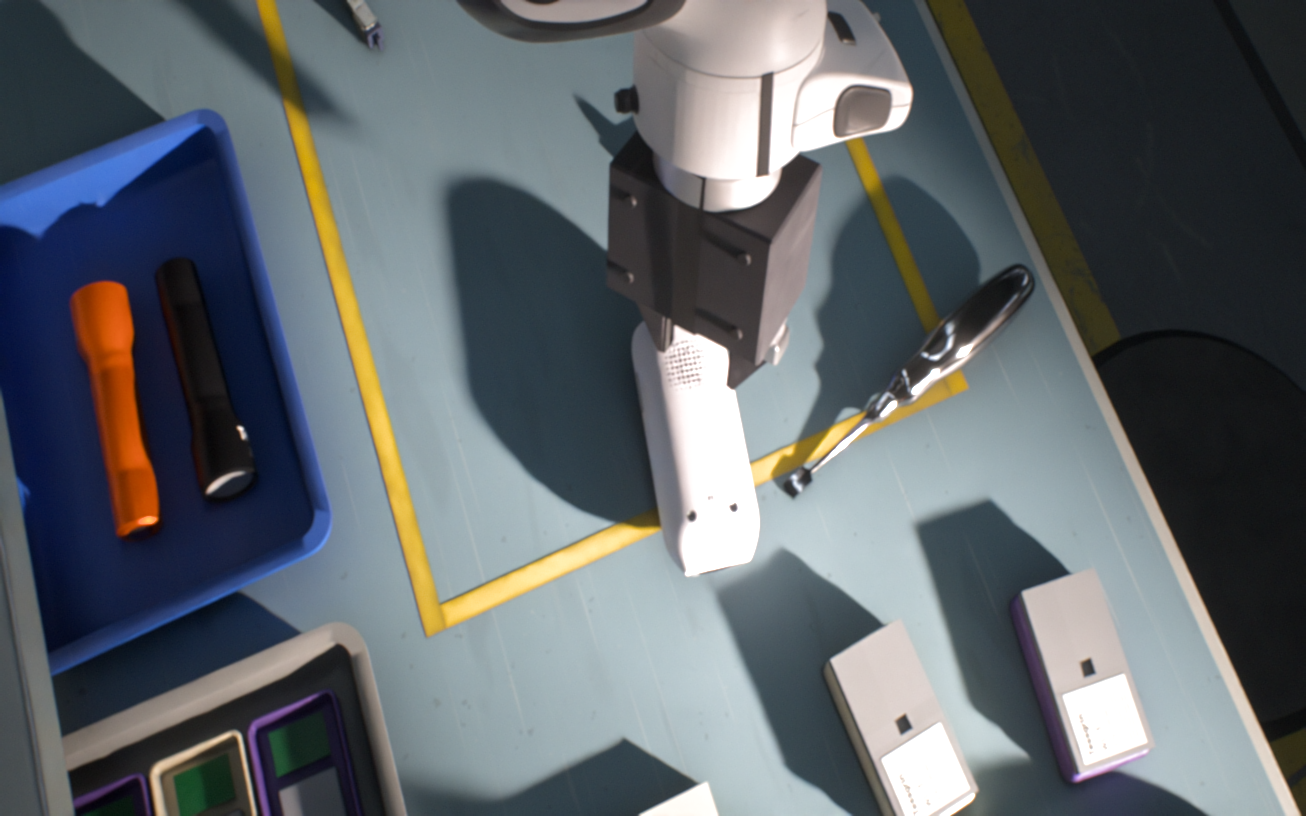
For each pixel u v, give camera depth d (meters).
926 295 0.803
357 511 0.745
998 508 0.760
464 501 0.749
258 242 0.759
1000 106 1.775
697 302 0.640
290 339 0.778
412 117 0.831
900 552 0.749
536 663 0.721
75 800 0.667
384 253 0.799
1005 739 0.716
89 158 0.774
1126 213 1.728
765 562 0.744
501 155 0.825
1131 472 0.773
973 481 0.765
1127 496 0.765
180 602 0.689
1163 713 0.724
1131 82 1.797
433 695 0.713
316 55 0.844
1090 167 1.750
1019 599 0.725
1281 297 1.696
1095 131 1.768
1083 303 1.682
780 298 0.638
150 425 0.753
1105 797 0.708
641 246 0.641
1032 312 0.802
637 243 0.641
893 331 0.794
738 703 0.717
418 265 0.797
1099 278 1.695
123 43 0.842
